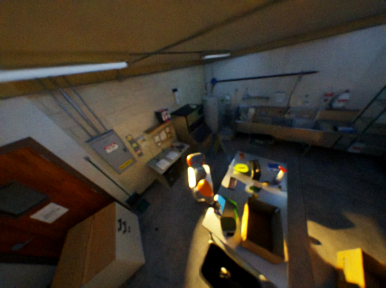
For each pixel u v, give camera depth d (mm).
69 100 1206
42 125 1135
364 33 1595
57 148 1258
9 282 1204
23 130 1051
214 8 426
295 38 1982
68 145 1325
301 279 1248
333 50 1824
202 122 2871
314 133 2130
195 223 1871
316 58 1972
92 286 1104
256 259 892
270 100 2756
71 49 541
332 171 2212
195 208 2070
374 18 1497
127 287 1415
